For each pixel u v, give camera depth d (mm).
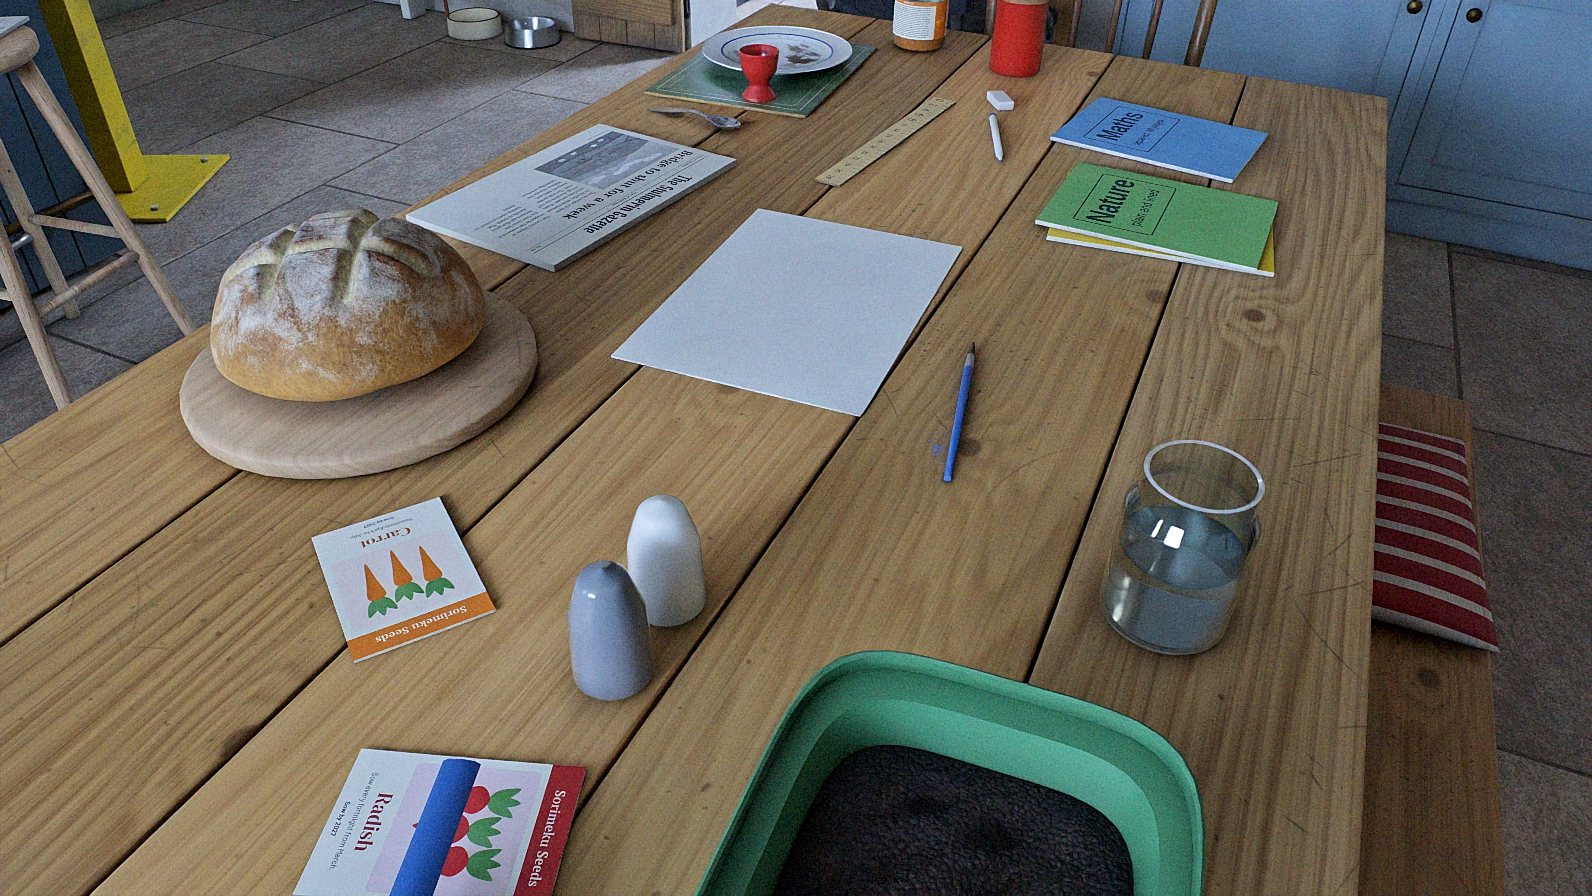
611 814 531
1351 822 534
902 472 752
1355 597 661
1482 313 2469
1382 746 938
